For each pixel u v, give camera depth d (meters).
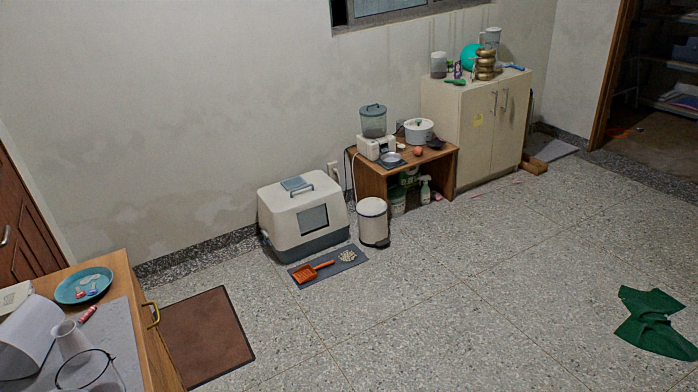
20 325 0.916
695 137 3.639
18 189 1.889
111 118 2.247
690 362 1.931
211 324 2.336
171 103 2.356
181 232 2.708
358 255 2.714
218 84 2.432
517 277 2.453
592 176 3.267
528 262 2.548
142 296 1.301
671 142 3.601
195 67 2.337
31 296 0.991
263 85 2.559
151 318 1.324
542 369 1.961
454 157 2.952
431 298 2.373
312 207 2.600
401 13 2.857
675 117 3.984
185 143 2.484
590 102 3.431
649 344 2.021
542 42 3.516
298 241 2.636
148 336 1.111
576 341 2.070
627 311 2.193
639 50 3.937
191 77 2.348
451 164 2.980
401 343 2.142
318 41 2.605
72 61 2.063
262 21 2.401
